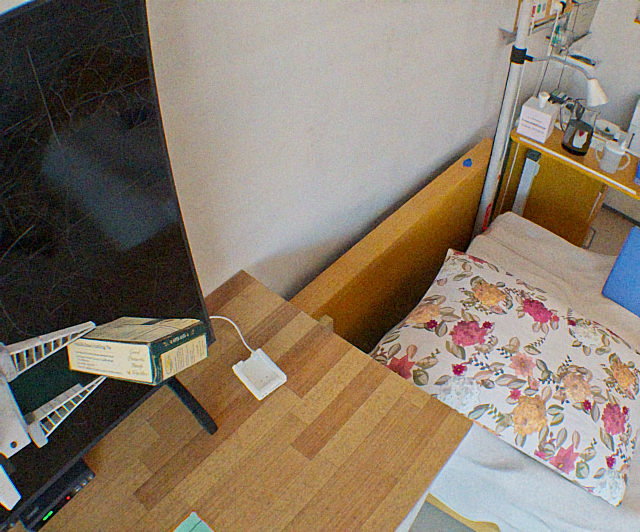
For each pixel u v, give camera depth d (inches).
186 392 26.71
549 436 35.92
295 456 26.91
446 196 55.30
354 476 26.29
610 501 34.29
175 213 21.85
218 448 26.68
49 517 20.46
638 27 93.84
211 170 30.19
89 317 19.57
